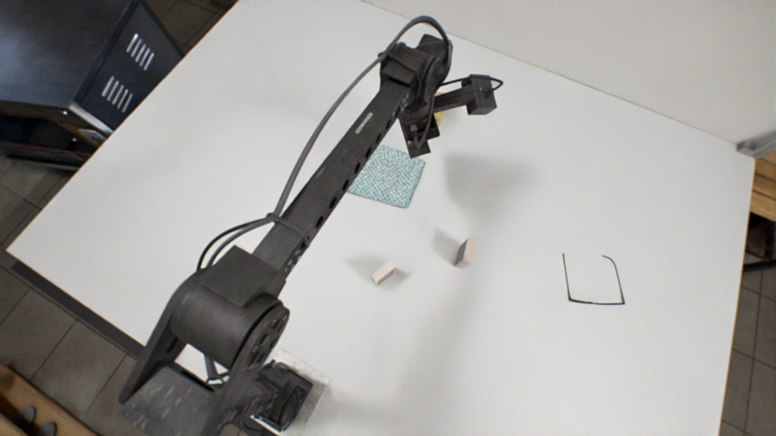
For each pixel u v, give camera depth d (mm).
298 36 1082
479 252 822
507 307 775
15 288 1519
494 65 1034
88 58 1059
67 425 1283
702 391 709
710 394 706
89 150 1561
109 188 890
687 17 733
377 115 379
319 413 700
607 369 726
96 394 1362
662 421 689
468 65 1034
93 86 1064
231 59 1049
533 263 812
